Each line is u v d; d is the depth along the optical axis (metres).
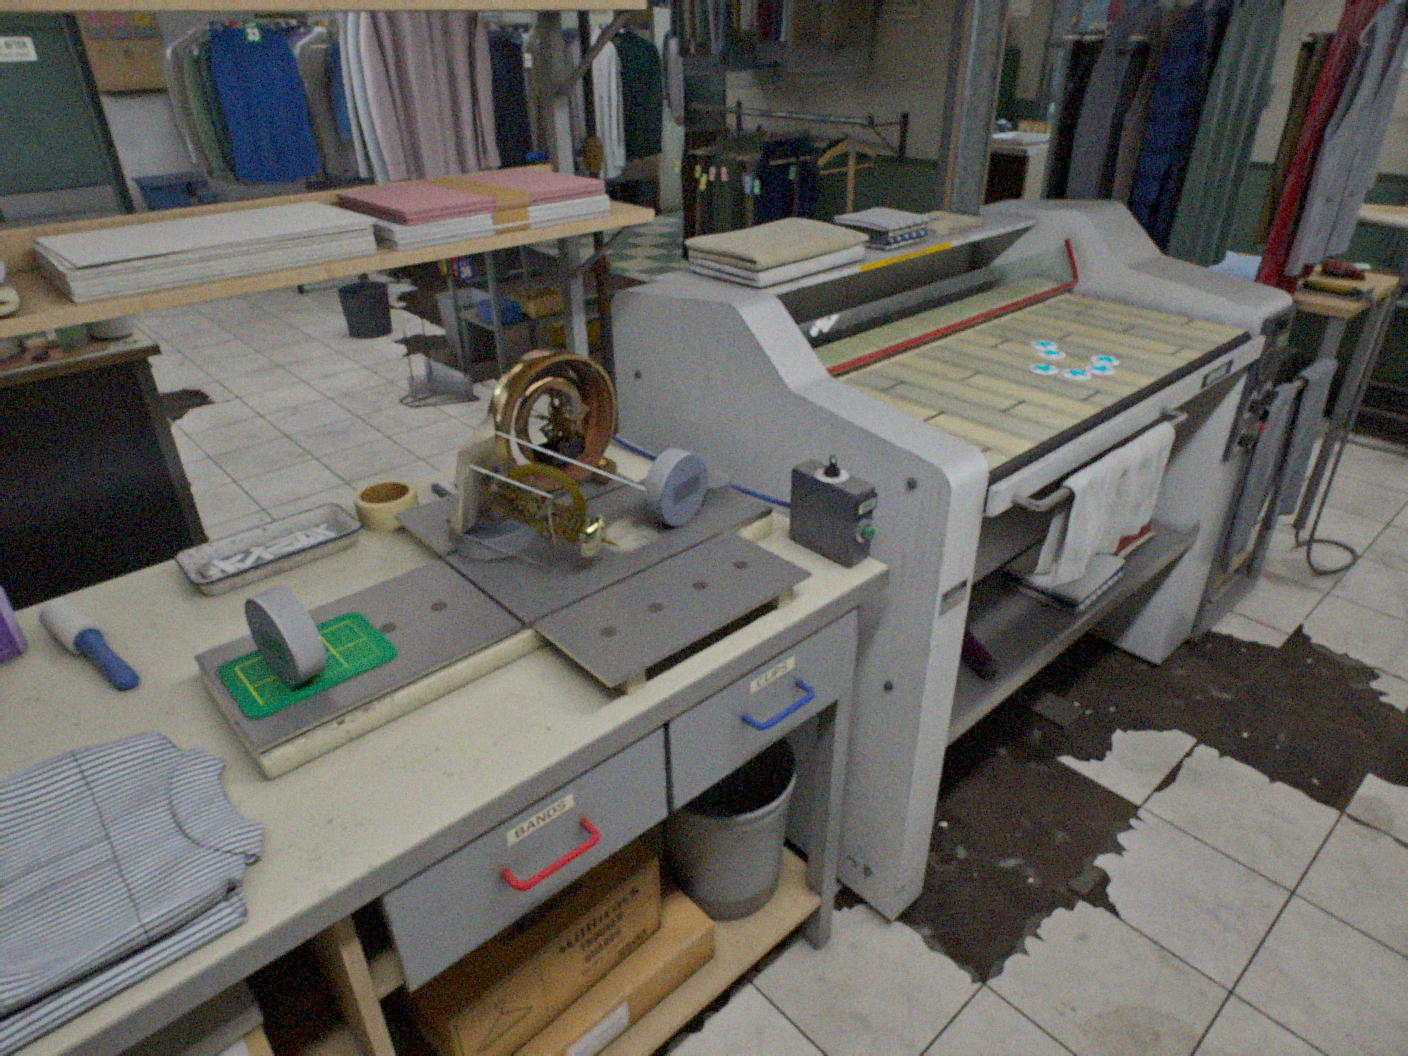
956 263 2.496
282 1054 1.113
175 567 1.387
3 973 0.739
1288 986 1.726
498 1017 1.309
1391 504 3.408
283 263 1.128
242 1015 0.920
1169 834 2.048
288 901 0.857
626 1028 1.492
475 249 1.277
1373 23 1.999
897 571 1.480
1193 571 2.427
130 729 1.069
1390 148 3.847
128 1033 0.769
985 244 2.492
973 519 1.422
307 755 1.010
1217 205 2.461
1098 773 2.216
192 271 1.065
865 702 1.653
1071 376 1.783
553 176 1.448
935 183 4.413
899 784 1.661
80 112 6.279
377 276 6.628
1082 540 1.550
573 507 1.275
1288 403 2.398
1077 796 2.155
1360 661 2.594
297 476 3.714
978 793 2.165
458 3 1.141
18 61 5.968
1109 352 1.922
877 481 1.444
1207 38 2.195
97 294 1.011
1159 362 1.863
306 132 4.899
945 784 2.192
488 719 1.078
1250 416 2.214
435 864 0.951
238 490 3.607
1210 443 2.226
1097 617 2.016
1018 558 2.172
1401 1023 1.661
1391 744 2.302
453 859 0.967
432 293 6.223
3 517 2.281
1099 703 2.450
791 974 1.758
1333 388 4.307
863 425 1.434
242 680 1.064
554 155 1.562
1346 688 2.494
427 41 3.323
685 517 1.383
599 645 1.121
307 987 1.190
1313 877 1.943
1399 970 1.752
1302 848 2.010
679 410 1.769
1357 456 3.779
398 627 1.158
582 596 1.218
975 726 2.369
